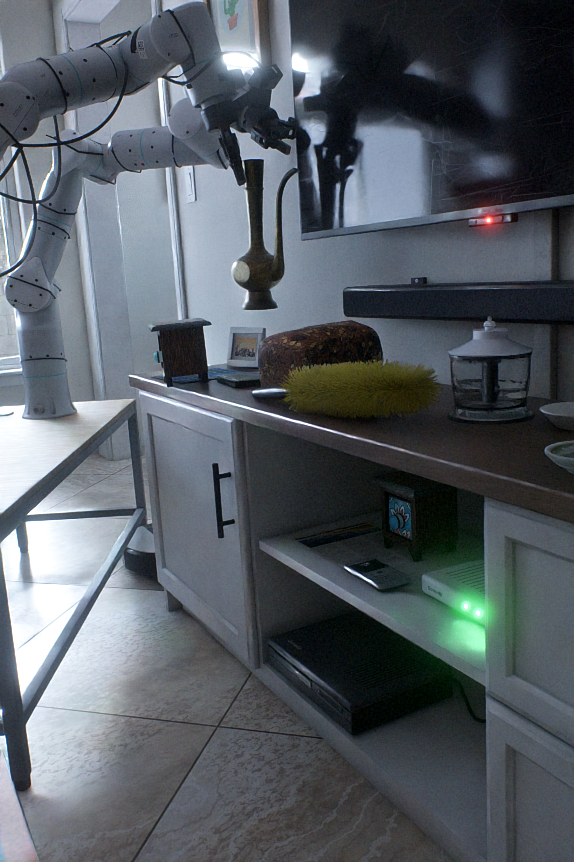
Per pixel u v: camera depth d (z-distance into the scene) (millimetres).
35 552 2596
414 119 1391
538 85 1142
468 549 1396
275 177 2047
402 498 1368
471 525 1471
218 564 1665
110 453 3851
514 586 873
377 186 1514
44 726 1564
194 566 1800
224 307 2448
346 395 1163
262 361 1461
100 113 3582
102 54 1582
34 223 1491
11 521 1358
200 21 1624
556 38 1102
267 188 2094
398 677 1358
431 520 1348
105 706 1624
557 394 1320
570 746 836
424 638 1078
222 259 2409
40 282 2110
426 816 1122
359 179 1562
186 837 1229
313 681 1392
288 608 1574
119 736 1514
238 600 1573
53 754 1468
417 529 1335
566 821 857
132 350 3829
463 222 1457
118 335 3774
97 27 3521
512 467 864
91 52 1573
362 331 1510
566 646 819
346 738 1300
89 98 1582
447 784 1166
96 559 2495
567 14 1080
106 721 1568
